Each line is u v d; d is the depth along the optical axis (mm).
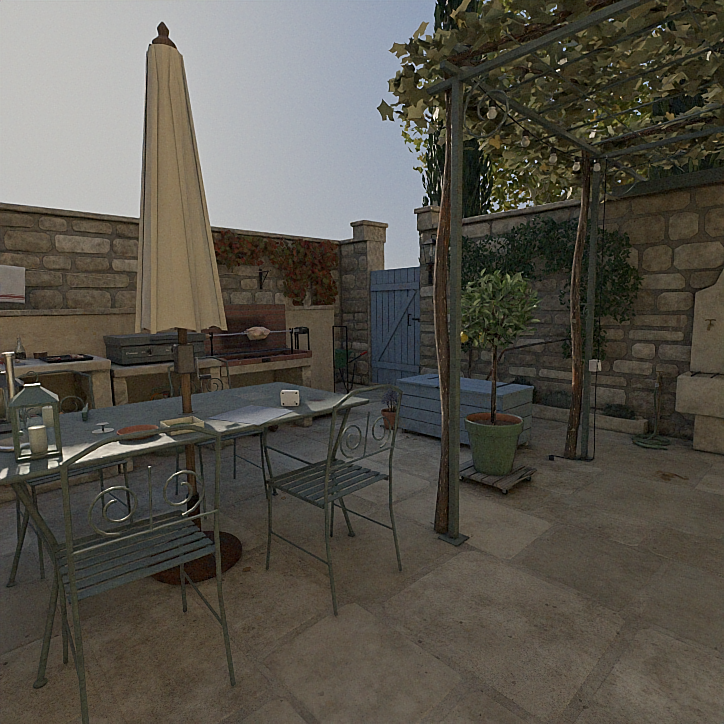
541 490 3009
